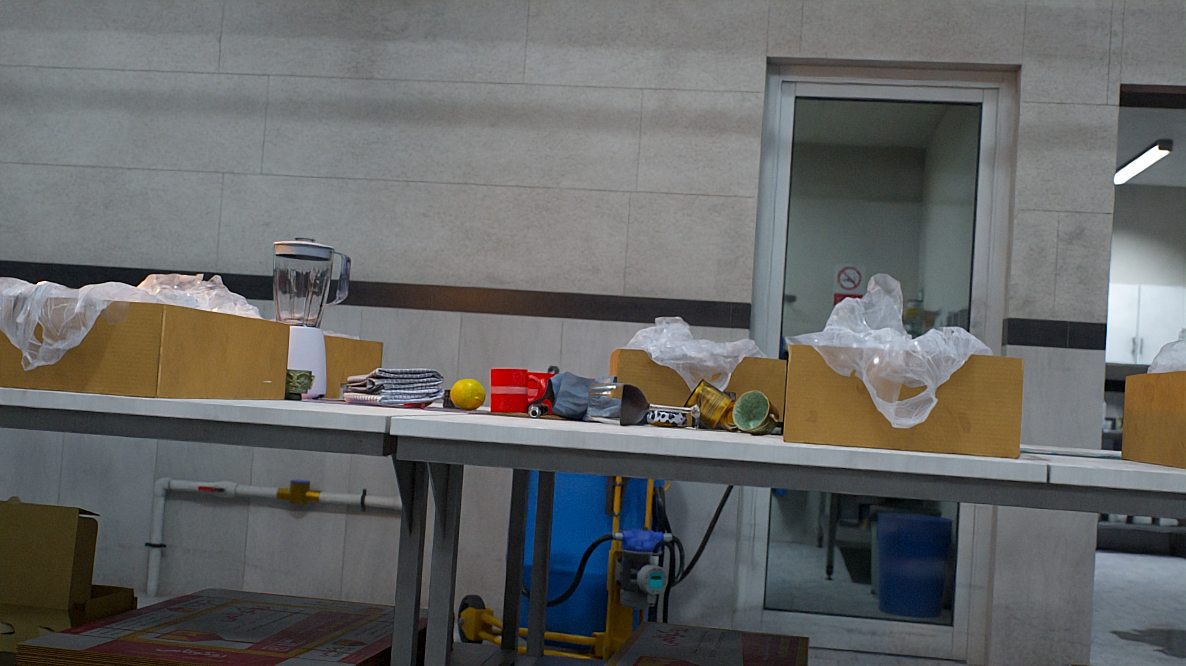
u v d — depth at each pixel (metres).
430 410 2.874
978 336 5.090
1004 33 4.997
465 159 5.256
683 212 5.128
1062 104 4.956
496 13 5.268
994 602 4.902
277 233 5.347
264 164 5.368
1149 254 10.356
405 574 2.530
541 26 5.240
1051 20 4.976
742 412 2.589
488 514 5.175
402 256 5.272
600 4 5.212
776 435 2.714
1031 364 4.926
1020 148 4.969
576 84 5.209
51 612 3.055
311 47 5.365
